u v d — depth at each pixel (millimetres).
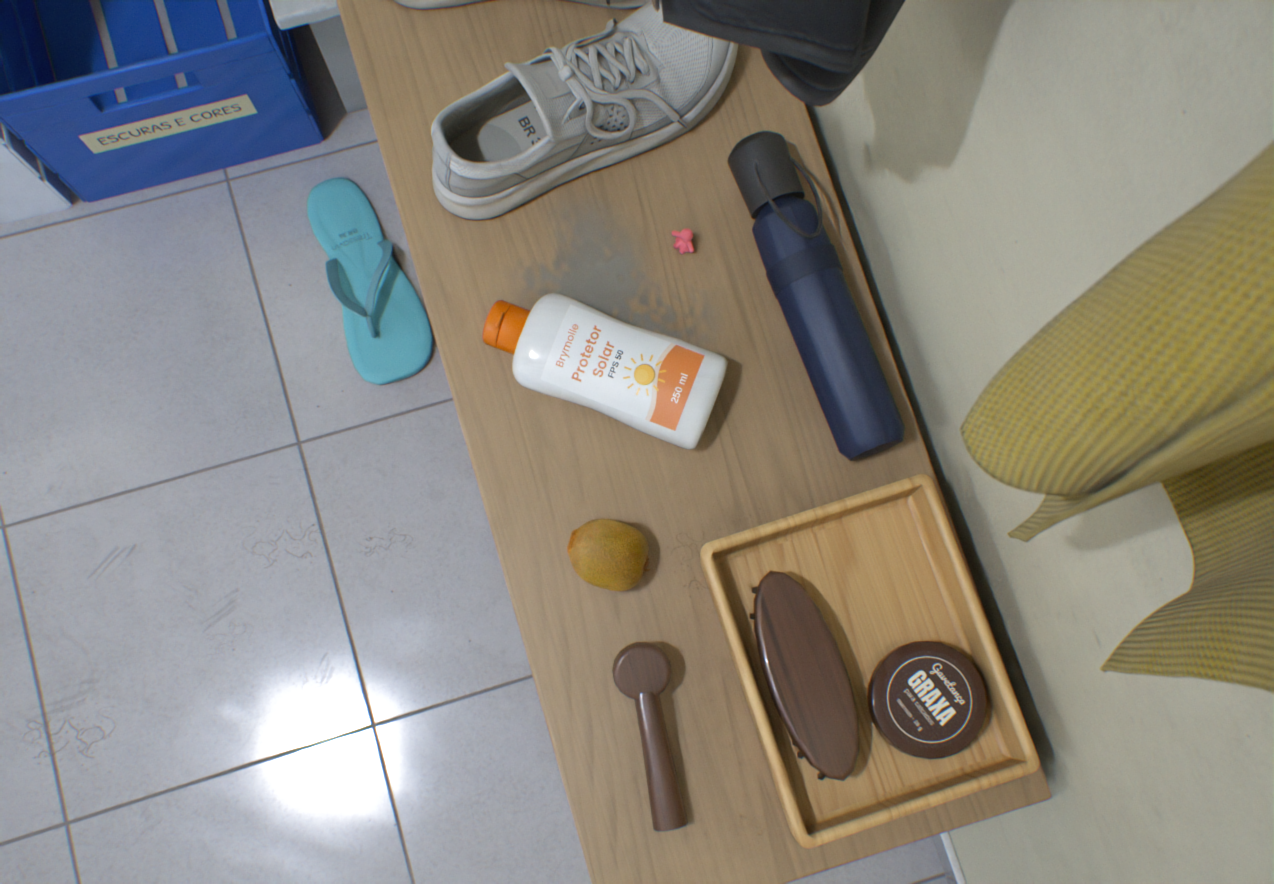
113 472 1372
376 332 1394
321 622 1346
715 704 885
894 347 983
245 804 1309
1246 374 313
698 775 876
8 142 1286
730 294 943
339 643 1342
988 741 877
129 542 1358
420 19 979
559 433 920
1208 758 673
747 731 882
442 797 1315
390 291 1405
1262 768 622
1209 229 325
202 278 1415
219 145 1388
